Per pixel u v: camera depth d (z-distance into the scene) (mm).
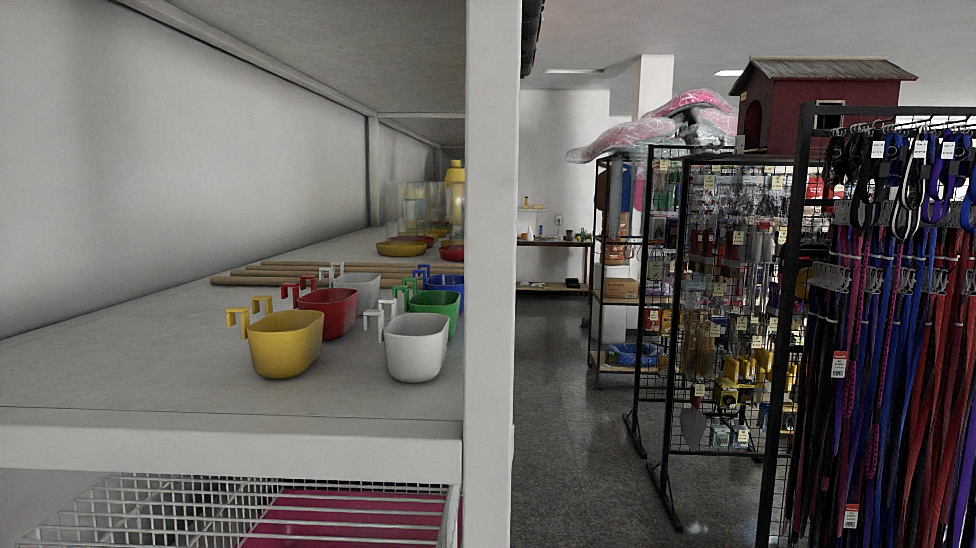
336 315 433
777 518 2718
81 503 535
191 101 703
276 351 345
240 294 616
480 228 257
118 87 573
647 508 2786
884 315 1496
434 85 1078
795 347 1672
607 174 4110
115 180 571
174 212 672
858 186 1376
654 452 3371
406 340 339
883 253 1485
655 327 3327
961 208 1352
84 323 485
